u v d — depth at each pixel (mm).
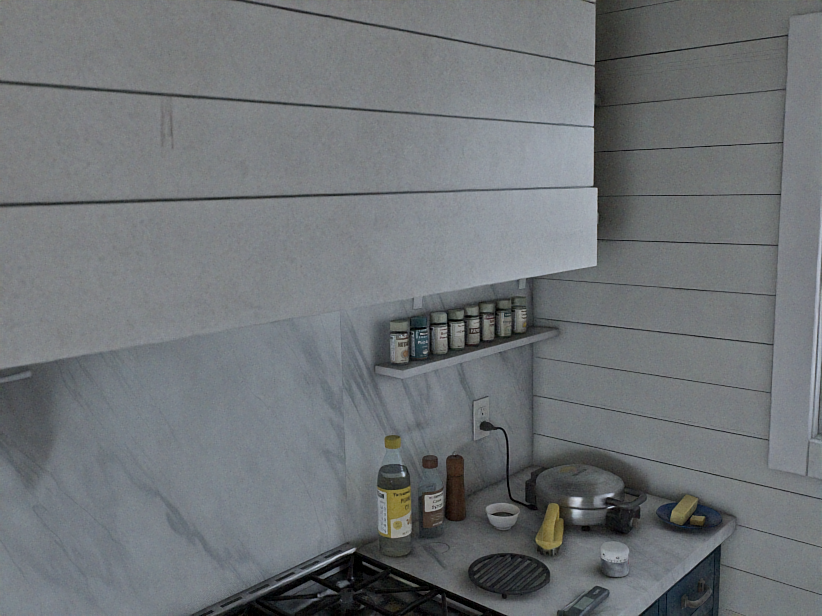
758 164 1906
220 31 908
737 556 2065
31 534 1338
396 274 1150
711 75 1954
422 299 2022
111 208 824
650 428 2187
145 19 840
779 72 1848
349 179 1074
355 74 1066
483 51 1262
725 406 2036
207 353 1563
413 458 2049
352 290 1088
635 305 2170
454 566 1819
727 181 1960
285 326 1702
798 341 1876
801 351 1874
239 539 1660
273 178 981
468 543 1934
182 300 895
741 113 1917
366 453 1919
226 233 930
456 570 1800
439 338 1992
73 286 802
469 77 1242
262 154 966
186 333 902
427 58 1167
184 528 1559
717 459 2069
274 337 1682
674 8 1994
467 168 1258
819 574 1931
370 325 1892
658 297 2122
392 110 1124
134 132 842
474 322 2088
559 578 1753
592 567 1800
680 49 2000
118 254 834
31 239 767
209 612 1597
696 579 1960
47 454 1347
